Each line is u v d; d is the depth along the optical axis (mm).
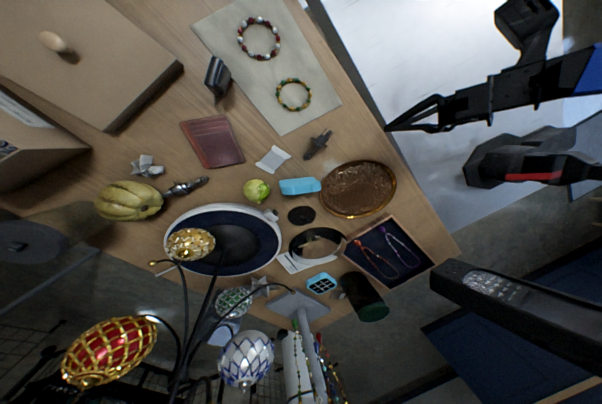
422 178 566
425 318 2325
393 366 2773
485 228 1784
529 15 171
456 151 546
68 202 379
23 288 1213
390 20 382
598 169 400
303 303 617
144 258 464
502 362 1846
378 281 630
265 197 412
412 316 2247
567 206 1865
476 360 1942
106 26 264
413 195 530
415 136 503
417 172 553
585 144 1541
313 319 665
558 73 174
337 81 372
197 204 429
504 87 202
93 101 297
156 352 1707
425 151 528
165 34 299
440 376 3300
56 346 1460
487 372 1843
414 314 2236
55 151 291
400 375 2969
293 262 547
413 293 2040
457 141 532
